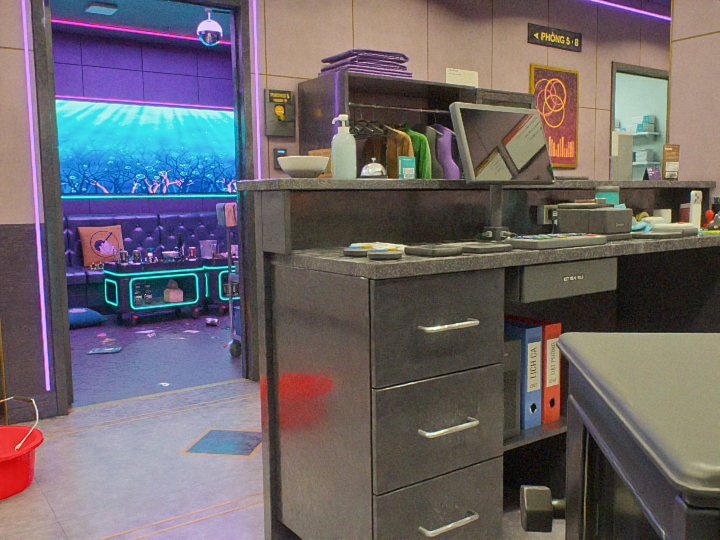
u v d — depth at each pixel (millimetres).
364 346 1548
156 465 2685
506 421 2021
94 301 6170
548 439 2271
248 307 3890
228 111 7620
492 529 1788
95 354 4662
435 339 1620
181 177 7359
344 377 1628
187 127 7355
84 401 3564
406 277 1555
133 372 4155
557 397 2194
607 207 2202
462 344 1673
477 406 1720
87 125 6766
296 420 1843
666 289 2685
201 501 2358
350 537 1658
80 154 6750
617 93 8291
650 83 7928
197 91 7397
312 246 1983
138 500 2373
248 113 3769
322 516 1764
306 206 1961
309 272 1729
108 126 6882
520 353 2034
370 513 1577
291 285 1812
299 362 1806
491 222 2113
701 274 2564
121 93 6939
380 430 1544
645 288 2760
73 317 5589
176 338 5151
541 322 2236
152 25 6381
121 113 6946
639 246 2055
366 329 1537
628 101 8177
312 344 1742
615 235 2128
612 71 5609
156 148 7179
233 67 3826
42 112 3172
